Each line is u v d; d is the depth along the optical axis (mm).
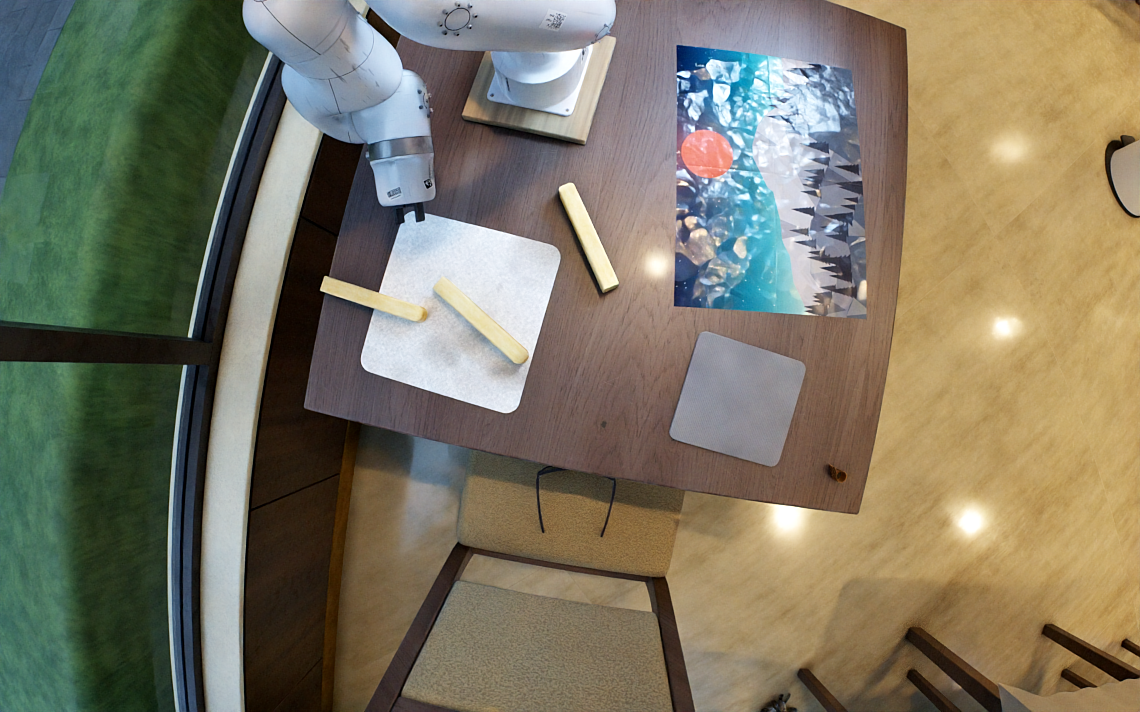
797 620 1440
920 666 1430
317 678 1308
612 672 700
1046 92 1504
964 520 1448
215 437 897
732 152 729
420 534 1452
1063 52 1513
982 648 1430
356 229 727
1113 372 1464
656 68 735
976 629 1433
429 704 579
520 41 396
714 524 1452
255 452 934
